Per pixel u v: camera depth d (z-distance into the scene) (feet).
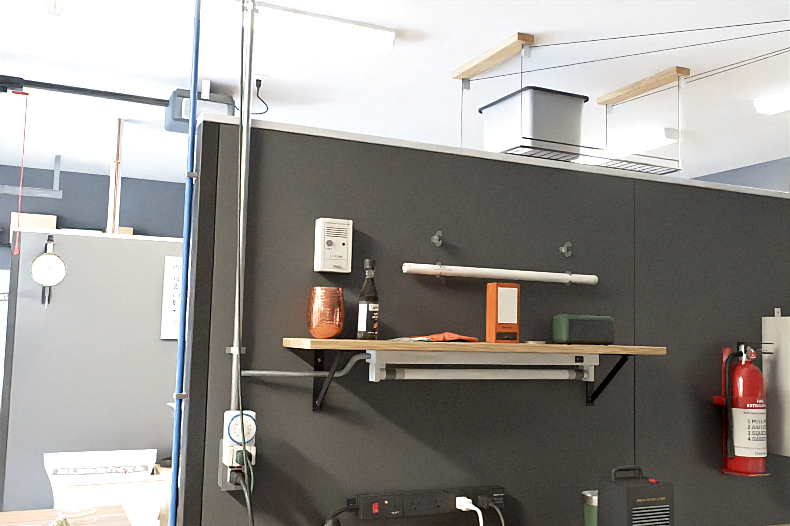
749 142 17.368
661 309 7.601
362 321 5.843
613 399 7.289
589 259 7.282
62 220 22.528
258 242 5.991
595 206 7.352
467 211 6.774
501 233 6.902
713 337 7.855
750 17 10.690
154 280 14.088
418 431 6.443
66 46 12.495
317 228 6.137
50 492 13.167
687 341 7.710
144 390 13.893
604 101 14.219
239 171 5.542
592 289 7.273
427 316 6.547
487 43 11.878
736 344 7.978
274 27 10.887
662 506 6.400
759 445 7.469
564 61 12.568
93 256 13.690
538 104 11.803
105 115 16.534
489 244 6.844
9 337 13.061
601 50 12.047
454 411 6.593
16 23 11.597
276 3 10.628
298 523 5.976
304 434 6.041
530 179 7.068
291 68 13.247
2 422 12.937
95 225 22.887
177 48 12.445
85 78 14.089
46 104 15.828
